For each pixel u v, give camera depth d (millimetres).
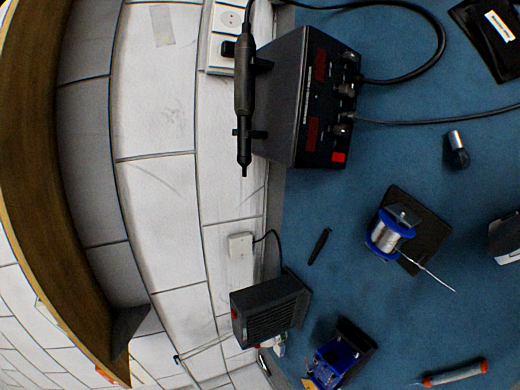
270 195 546
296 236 466
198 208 494
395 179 226
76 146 271
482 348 109
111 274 423
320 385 326
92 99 249
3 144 81
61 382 394
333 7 183
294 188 439
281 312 442
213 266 586
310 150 238
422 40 116
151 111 333
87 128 271
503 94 61
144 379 642
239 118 263
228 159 472
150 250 462
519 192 78
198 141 416
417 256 205
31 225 163
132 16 193
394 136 210
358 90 235
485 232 123
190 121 386
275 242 568
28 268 144
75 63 183
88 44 177
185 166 426
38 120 155
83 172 303
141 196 400
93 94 245
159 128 359
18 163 124
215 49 298
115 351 343
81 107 242
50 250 213
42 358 324
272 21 339
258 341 457
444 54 102
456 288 159
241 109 250
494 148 96
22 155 131
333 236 356
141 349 571
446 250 172
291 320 493
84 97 236
